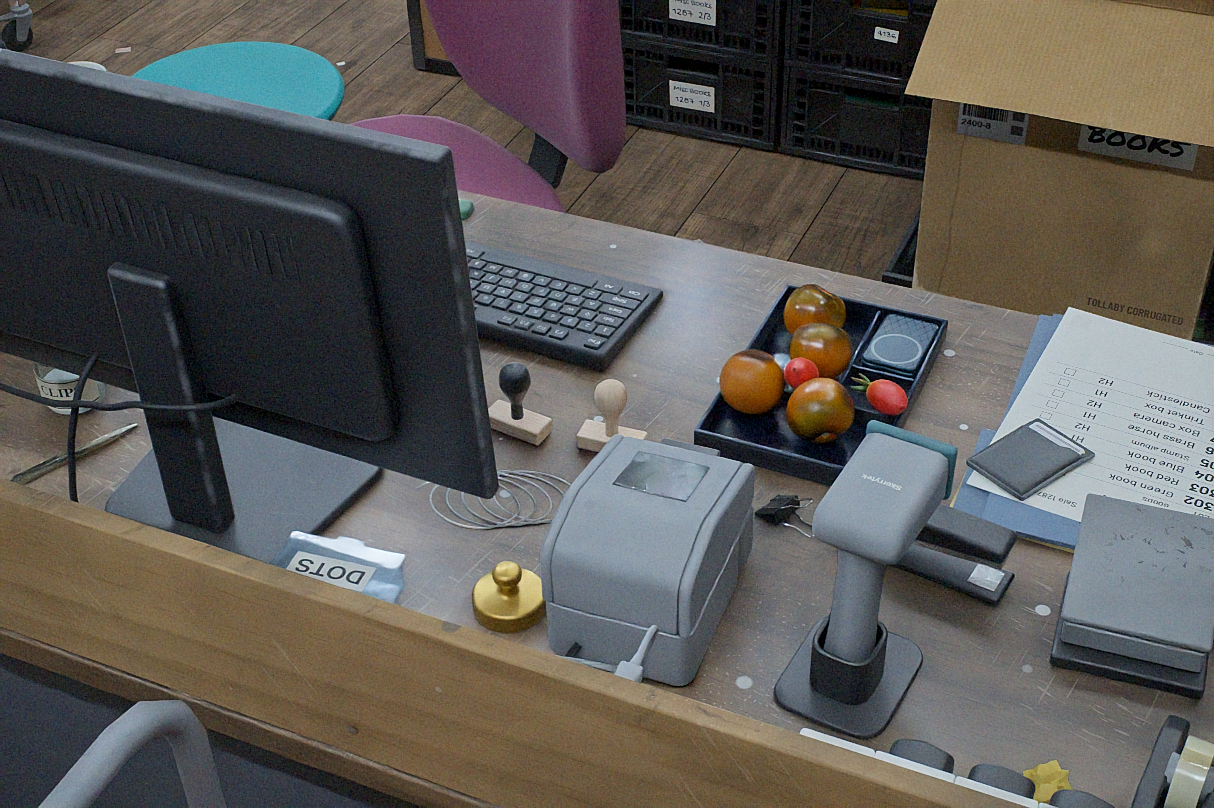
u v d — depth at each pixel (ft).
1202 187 7.544
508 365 4.792
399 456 4.237
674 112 11.148
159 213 3.908
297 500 4.649
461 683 3.615
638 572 3.914
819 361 4.931
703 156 10.989
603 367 5.128
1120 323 5.211
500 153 7.878
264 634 3.833
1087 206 7.847
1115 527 4.191
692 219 10.375
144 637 4.070
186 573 3.820
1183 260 7.800
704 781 3.453
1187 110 6.880
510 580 4.242
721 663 4.177
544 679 3.479
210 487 4.445
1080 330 5.187
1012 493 4.580
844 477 3.854
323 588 3.686
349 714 3.882
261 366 4.124
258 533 4.546
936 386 5.042
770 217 10.366
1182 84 6.940
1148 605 4.067
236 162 3.781
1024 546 4.478
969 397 4.995
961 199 8.111
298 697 3.933
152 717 3.453
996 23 7.279
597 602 4.007
